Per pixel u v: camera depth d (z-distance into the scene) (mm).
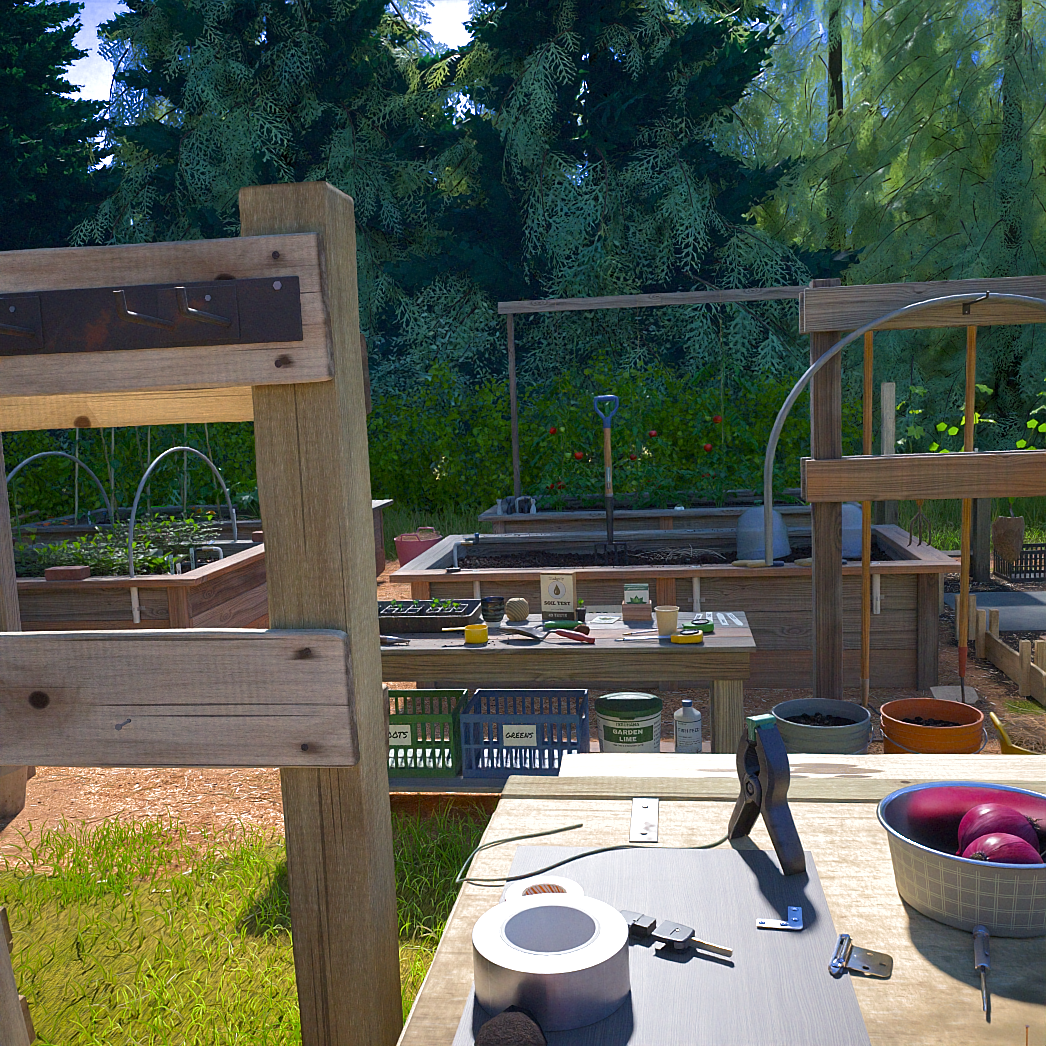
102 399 1126
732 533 5956
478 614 3703
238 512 8829
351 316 1049
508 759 3613
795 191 13951
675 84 13625
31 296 1003
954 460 3363
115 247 991
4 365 1020
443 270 14464
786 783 1065
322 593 1026
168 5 13715
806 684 4839
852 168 14409
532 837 1173
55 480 13477
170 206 14338
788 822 1065
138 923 2861
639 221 12619
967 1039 783
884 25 13835
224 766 1042
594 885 1046
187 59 13877
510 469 11369
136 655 1040
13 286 1008
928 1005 827
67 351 1005
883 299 3331
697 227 12723
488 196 13090
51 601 5296
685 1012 827
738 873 1059
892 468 3392
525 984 808
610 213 13259
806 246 14066
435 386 13759
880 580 4735
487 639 3374
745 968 886
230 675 1029
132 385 1005
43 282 1004
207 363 992
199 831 3485
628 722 3439
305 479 1014
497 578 4877
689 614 3662
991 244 11754
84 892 3070
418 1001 862
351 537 1023
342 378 1013
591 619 3648
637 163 13469
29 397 1137
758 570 4711
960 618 3703
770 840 1140
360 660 1043
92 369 1008
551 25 14689
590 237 12568
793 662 4835
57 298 1000
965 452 3493
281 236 967
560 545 6109
